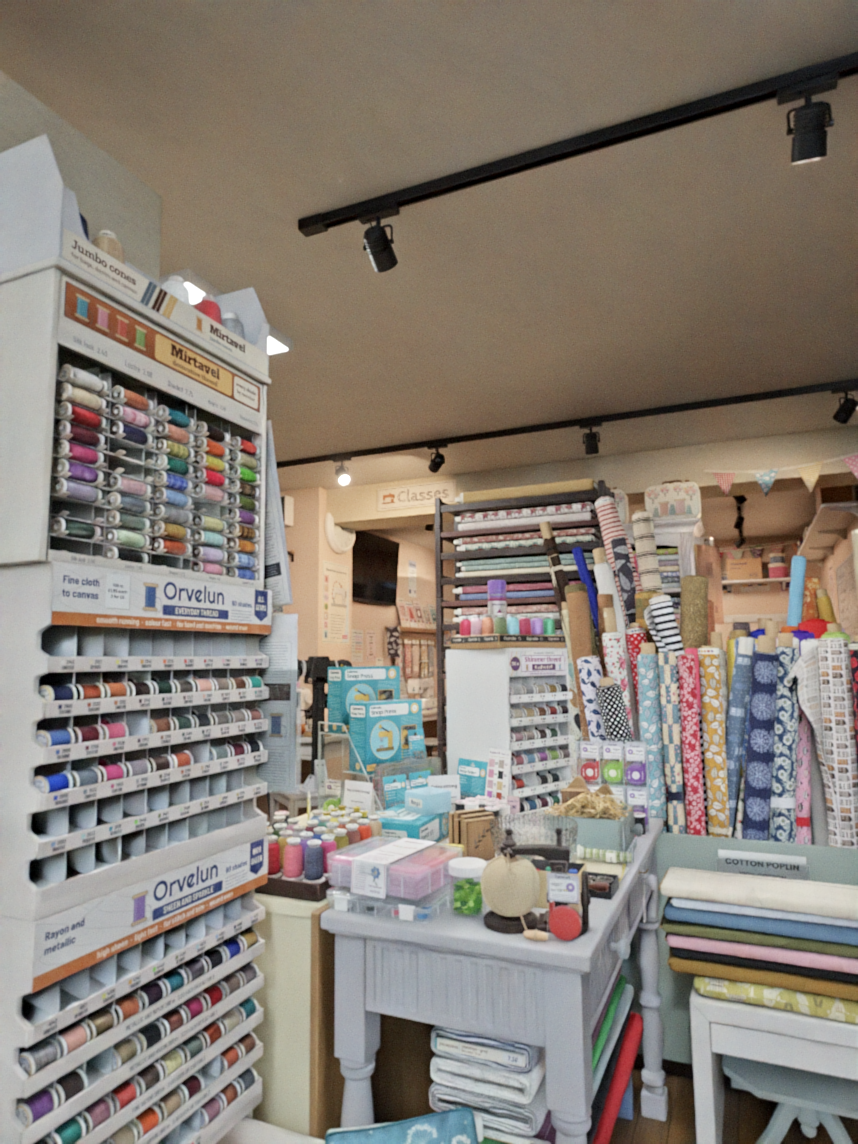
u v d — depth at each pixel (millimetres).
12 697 950
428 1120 1138
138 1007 1038
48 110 1346
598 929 1214
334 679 2212
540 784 2057
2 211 1048
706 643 2500
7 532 964
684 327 2825
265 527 1418
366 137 1779
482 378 3317
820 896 1655
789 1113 1722
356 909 1324
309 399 3560
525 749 2094
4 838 929
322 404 3632
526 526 3111
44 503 947
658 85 1627
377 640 7118
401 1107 1553
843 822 2008
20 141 1288
